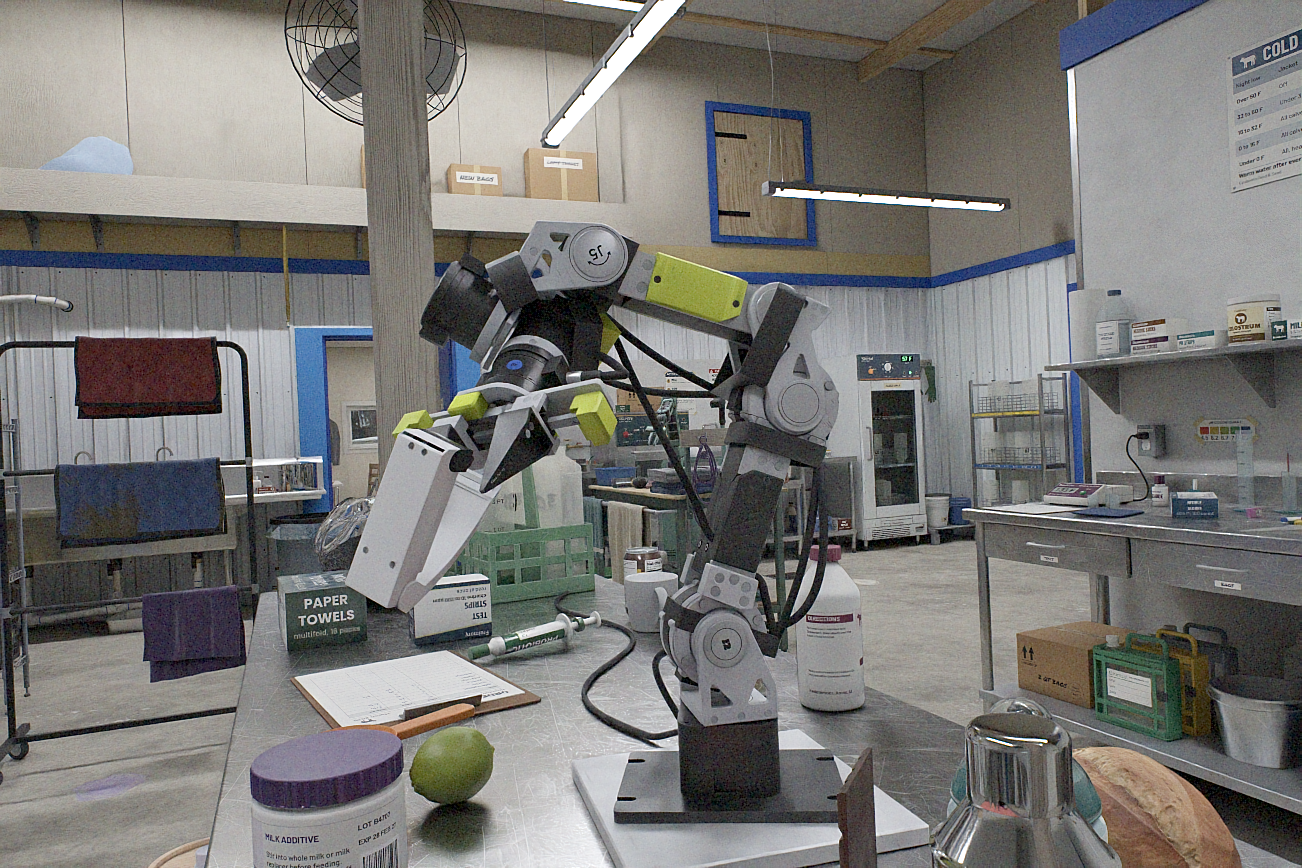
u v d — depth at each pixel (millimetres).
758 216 8614
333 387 12427
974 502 8452
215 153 6744
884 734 886
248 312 6926
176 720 3652
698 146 8387
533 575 1762
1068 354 7779
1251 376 2830
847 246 8999
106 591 6536
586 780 763
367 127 2130
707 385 771
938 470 9386
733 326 704
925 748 843
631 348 8122
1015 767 363
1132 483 3350
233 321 6888
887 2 7803
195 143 6694
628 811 676
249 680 1201
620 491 5219
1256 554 2270
